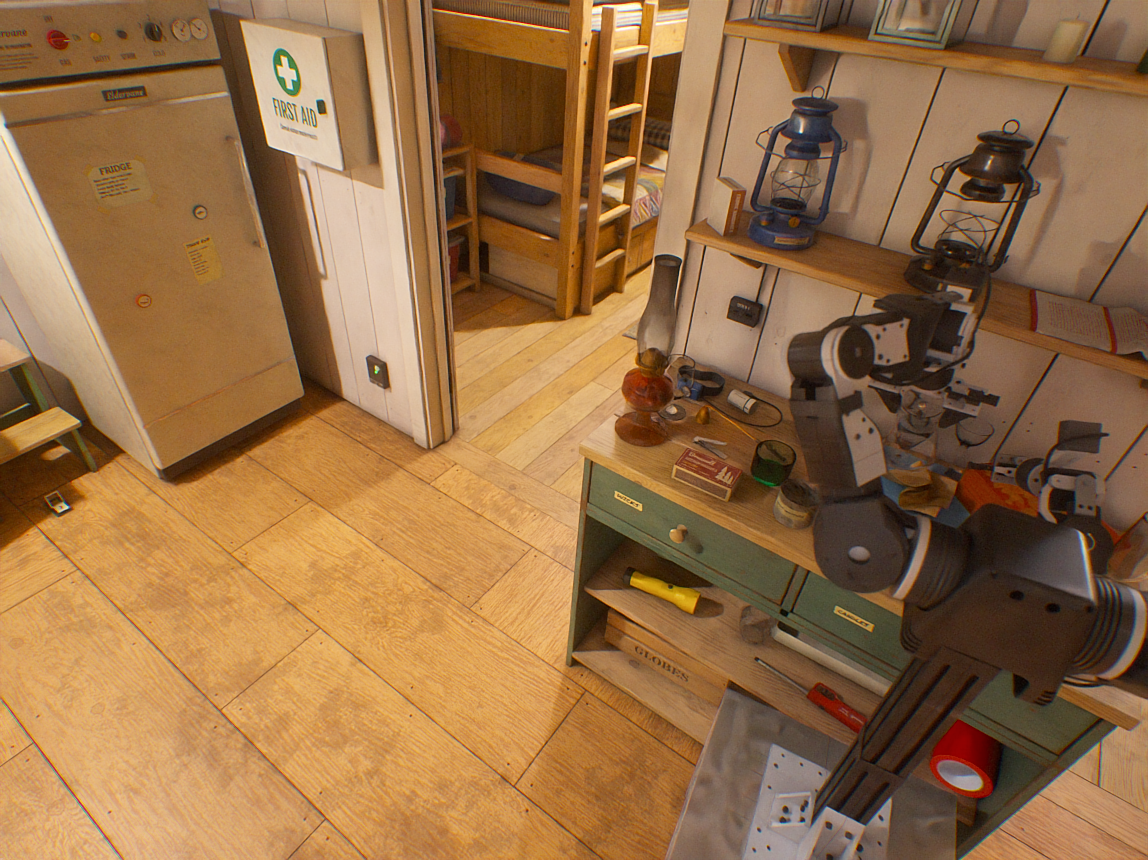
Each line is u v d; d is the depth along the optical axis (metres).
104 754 1.625
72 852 1.457
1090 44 0.954
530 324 3.449
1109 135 0.990
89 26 1.624
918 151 1.145
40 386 2.453
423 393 2.445
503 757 1.672
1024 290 1.131
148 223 1.914
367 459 2.540
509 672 1.861
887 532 0.691
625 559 1.750
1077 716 1.000
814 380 0.721
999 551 0.649
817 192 1.278
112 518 2.232
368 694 1.786
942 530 0.701
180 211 1.974
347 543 2.202
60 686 1.756
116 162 1.786
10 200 1.798
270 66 1.844
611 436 1.384
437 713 1.754
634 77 4.755
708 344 1.599
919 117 1.120
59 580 2.022
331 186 2.168
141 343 2.036
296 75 1.798
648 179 3.846
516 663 1.884
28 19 1.527
